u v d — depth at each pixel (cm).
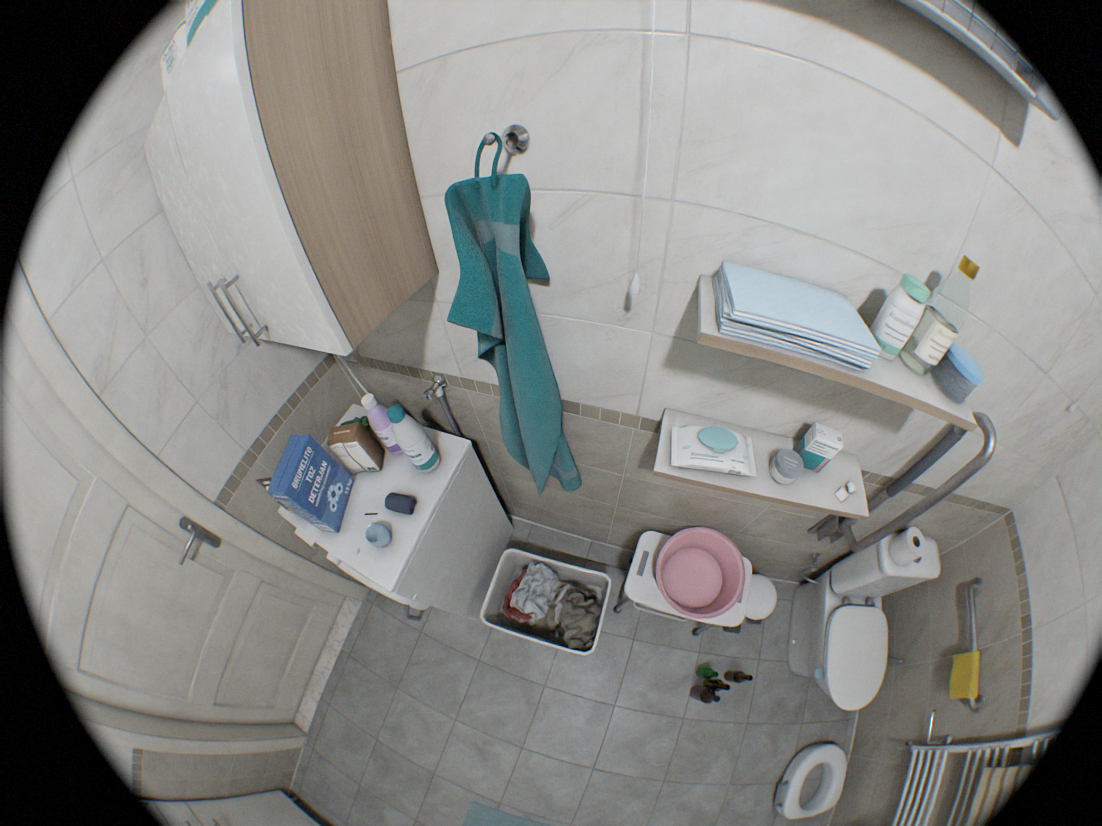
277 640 89.6
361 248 42.2
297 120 21.5
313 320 41.3
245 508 73.6
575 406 84.9
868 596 93.8
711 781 81.6
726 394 66.0
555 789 85.0
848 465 62.3
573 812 76.7
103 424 23.2
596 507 130.1
